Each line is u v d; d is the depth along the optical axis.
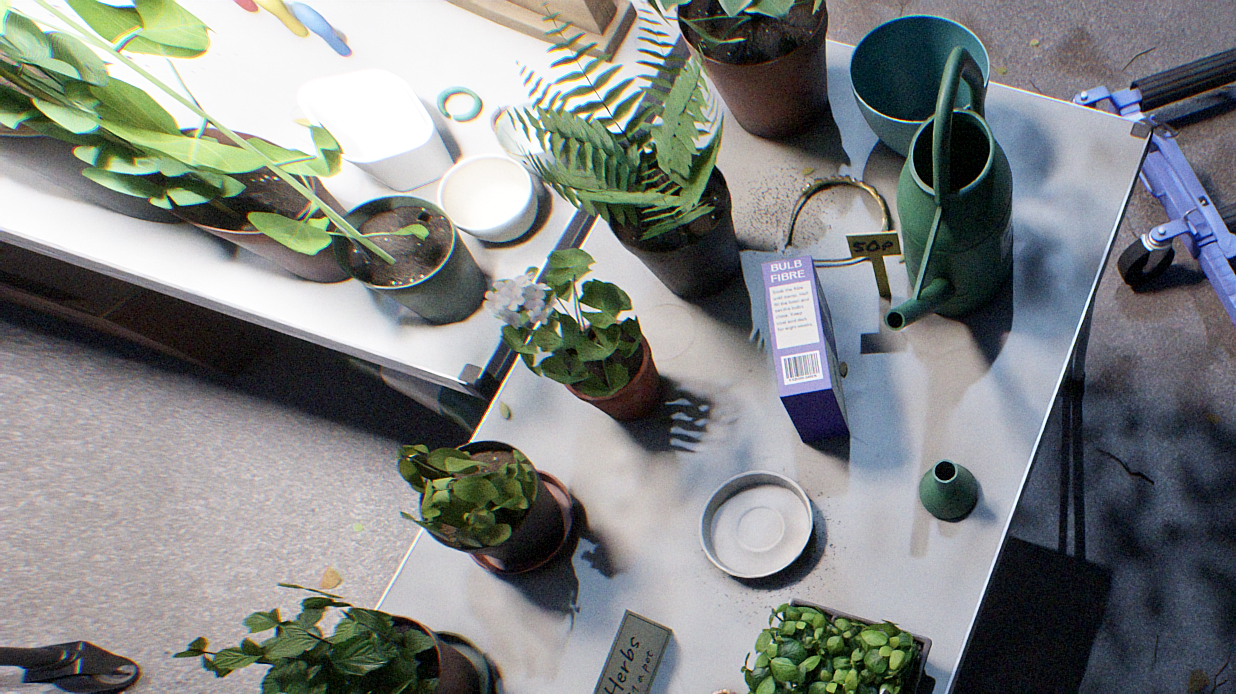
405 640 0.883
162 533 1.807
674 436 1.102
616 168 0.993
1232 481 1.835
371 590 1.771
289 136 1.232
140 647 1.741
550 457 1.095
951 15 2.215
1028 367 1.130
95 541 1.802
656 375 1.083
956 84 0.912
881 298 1.161
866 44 1.146
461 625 1.031
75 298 1.889
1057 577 1.775
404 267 1.071
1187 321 1.948
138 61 1.248
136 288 1.768
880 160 1.227
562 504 1.072
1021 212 1.200
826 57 1.283
